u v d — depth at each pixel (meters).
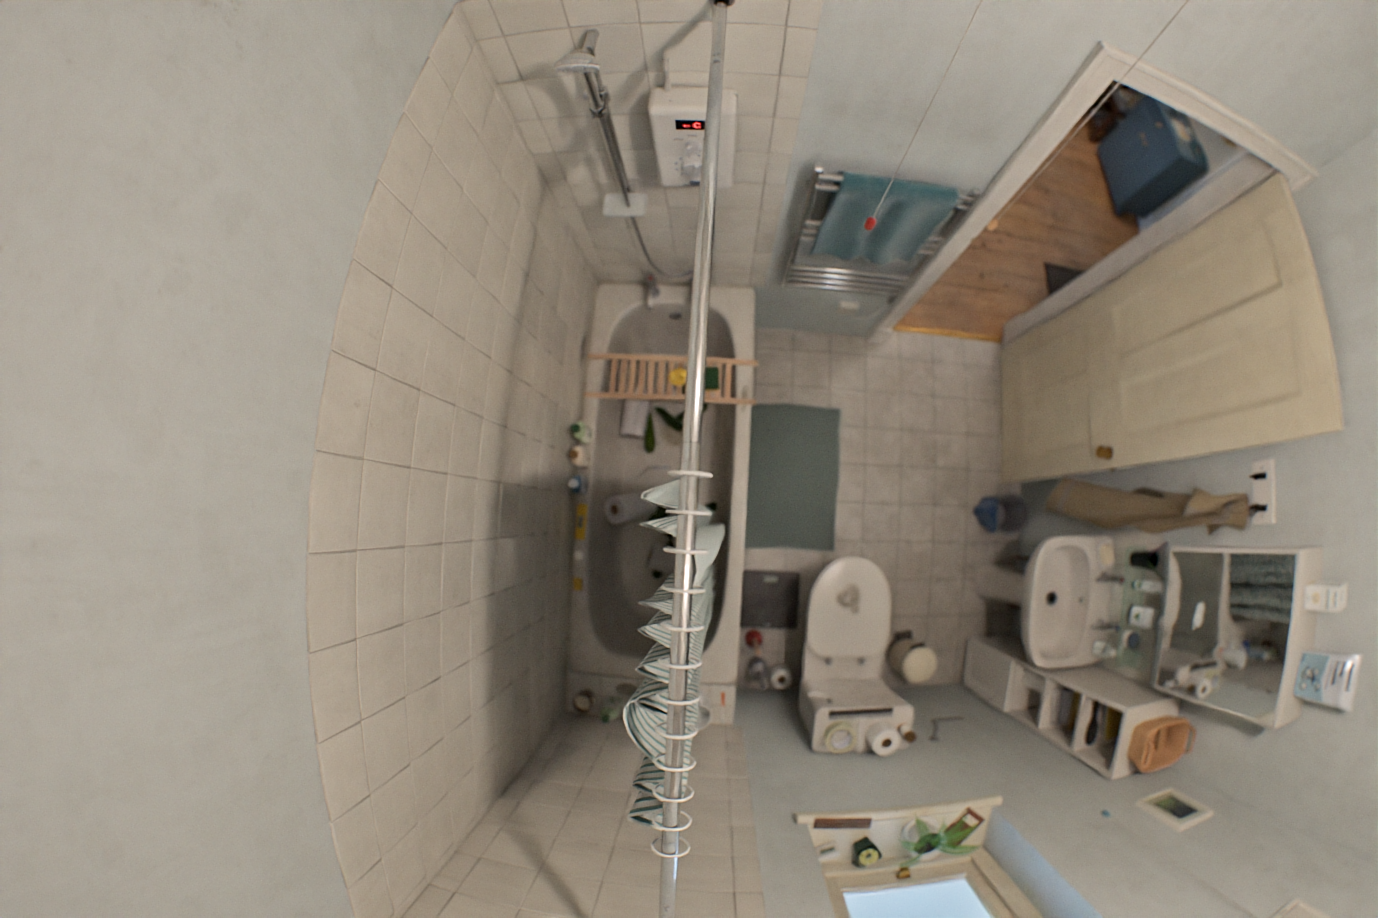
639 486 2.550
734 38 0.896
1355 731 0.473
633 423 2.460
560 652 1.952
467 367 1.118
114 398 0.293
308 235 0.564
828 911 0.852
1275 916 0.305
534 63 0.961
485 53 0.909
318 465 0.639
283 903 0.399
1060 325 2.096
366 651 0.743
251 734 0.455
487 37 0.860
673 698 0.626
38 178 0.144
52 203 0.170
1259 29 0.405
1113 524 1.668
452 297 1.011
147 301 0.321
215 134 0.351
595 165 1.388
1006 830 1.116
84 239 0.221
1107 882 0.728
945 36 0.804
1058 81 0.832
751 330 2.193
